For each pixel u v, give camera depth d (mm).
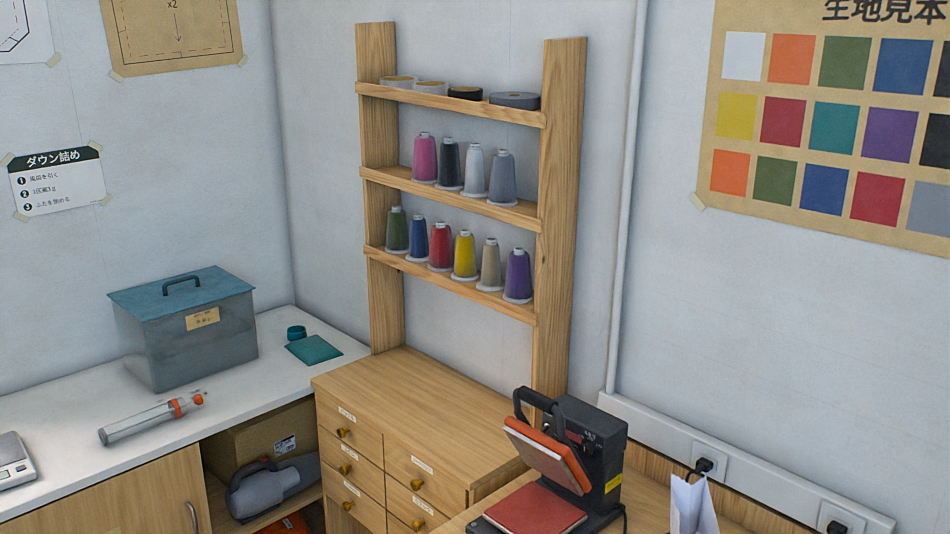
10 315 1909
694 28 1249
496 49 1576
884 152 1086
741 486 1376
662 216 1386
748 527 1397
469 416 1750
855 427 1223
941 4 991
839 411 1236
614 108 1402
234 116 2178
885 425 1187
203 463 2288
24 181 1847
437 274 1725
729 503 1414
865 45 1068
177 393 1956
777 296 1263
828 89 1119
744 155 1240
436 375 1926
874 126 1087
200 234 2204
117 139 1972
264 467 2076
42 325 1968
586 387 1636
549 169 1427
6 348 1923
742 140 1236
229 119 2170
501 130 1625
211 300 1974
